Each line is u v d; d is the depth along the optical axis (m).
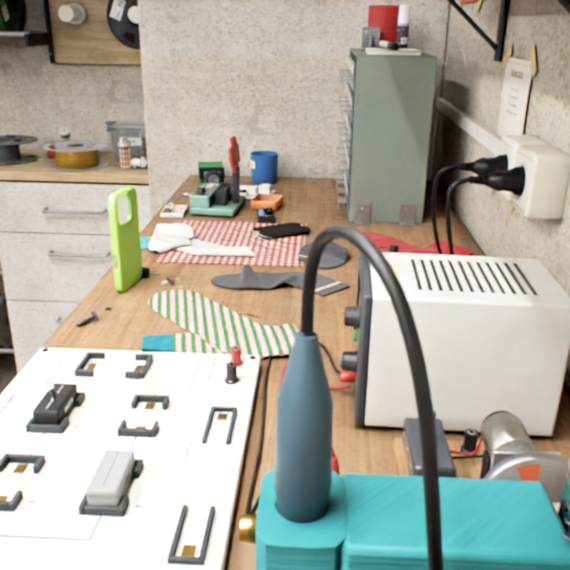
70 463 0.602
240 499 0.585
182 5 1.664
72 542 0.512
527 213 0.848
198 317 0.934
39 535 0.518
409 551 0.253
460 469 0.609
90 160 2.130
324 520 0.267
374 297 0.630
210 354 0.802
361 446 0.660
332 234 0.213
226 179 1.751
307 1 1.646
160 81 1.734
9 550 0.503
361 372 0.658
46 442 0.631
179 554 0.502
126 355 0.796
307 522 0.266
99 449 0.622
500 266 0.713
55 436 0.641
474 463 0.618
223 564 0.504
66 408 0.665
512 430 0.548
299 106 1.740
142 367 0.770
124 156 2.139
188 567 0.490
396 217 1.394
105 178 2.077
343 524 0.265
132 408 0.687
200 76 1.724
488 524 0.267
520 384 0.650
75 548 0.506
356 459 0.641
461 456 0.613
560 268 0.848
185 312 0.949
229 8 1.661
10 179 2.093
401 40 1.466
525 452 0.490
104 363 0.777
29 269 2.203
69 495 0.562
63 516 0.538
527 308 0.620
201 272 1.107
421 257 0.736
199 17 1.672
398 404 0.669
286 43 1.685
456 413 0.667
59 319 2.250
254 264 1.143
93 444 0.630
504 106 1.113
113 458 0.576
